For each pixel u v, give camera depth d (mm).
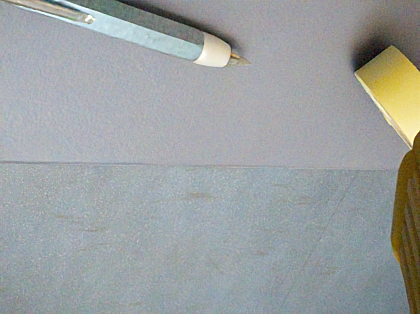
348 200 1757
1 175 1327
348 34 294
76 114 275
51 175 1368
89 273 1611
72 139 283
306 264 1893
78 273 1598
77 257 1559
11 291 1562
